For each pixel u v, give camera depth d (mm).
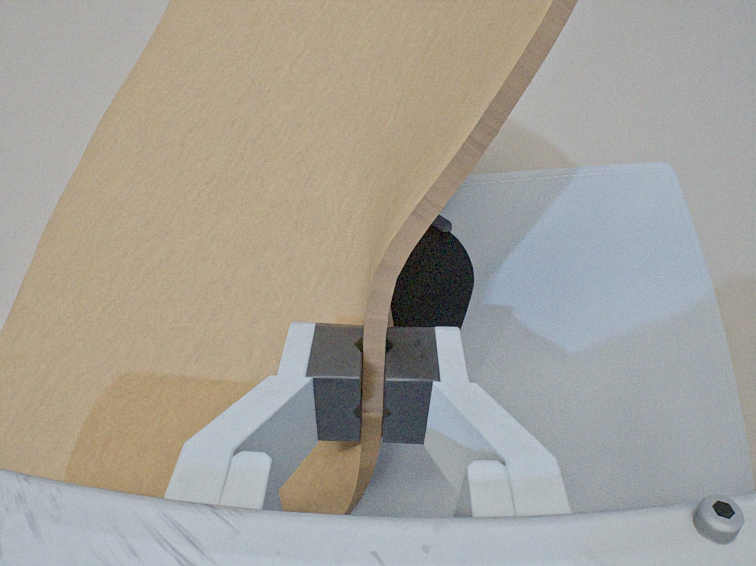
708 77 218
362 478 98
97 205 135
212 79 137
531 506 59
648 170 193
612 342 171
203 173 132
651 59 217
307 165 124
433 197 78
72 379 117
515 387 165
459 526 50
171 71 143
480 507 59
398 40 114
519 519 51
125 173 136
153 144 137
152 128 138
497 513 59
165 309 123
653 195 190
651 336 172
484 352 168
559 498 60
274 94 131
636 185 190
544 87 206
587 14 223
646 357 170
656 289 178
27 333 122
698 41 226
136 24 207
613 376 168
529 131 199
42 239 136
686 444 161
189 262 126
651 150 201
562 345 170
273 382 80
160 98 141
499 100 73
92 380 117
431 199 78
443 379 81
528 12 74
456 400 77
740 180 201
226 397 115
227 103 135
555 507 59
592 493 156
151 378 117
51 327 122
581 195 187
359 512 151
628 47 218
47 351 120
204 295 123
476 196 184
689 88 214
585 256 180
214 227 127
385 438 90
